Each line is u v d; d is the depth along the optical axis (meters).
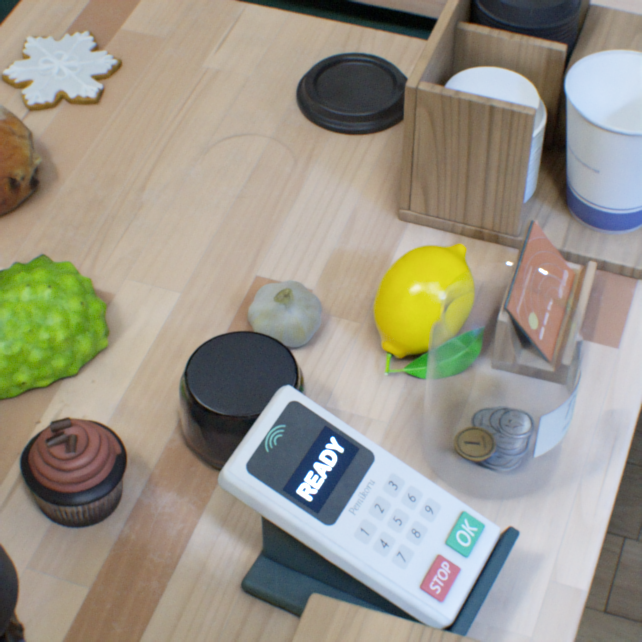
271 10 1.284
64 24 1.271
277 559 0.890
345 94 1.190
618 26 1.142
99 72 1.216
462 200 1.072
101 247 1.090
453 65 1.116
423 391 1.001
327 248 1.090
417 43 1.253
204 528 0.926
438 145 1.042
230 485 0.840
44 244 1.092
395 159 1.155
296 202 1.122
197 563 0.909
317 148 1.163
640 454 2.110
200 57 1.239
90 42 1.242
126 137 1.171
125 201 1.122
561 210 1.101
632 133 0.993
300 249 1.089
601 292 1.062
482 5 1.102
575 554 0.914
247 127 1.179
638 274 1.066
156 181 1.137
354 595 0.877
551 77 1.093
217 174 1.143
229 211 1.115
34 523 0.927
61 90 1.201
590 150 1.025
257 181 1.137
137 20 1.274
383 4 1.347
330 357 1.020
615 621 1.927
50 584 0.898
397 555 0.844
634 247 1.075
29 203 1.121
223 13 1.281
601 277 1.072
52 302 0.989
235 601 0.891
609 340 1.031
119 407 0.990
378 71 1.210
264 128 1.179
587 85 1.061
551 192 1.113
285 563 0.889
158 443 0.970
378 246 1.091
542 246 1.030
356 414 0.987
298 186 1.134
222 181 1.137
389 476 0.869
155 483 0.949
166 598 0.892
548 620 0.882
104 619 0.882
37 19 1.276
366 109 1.170
